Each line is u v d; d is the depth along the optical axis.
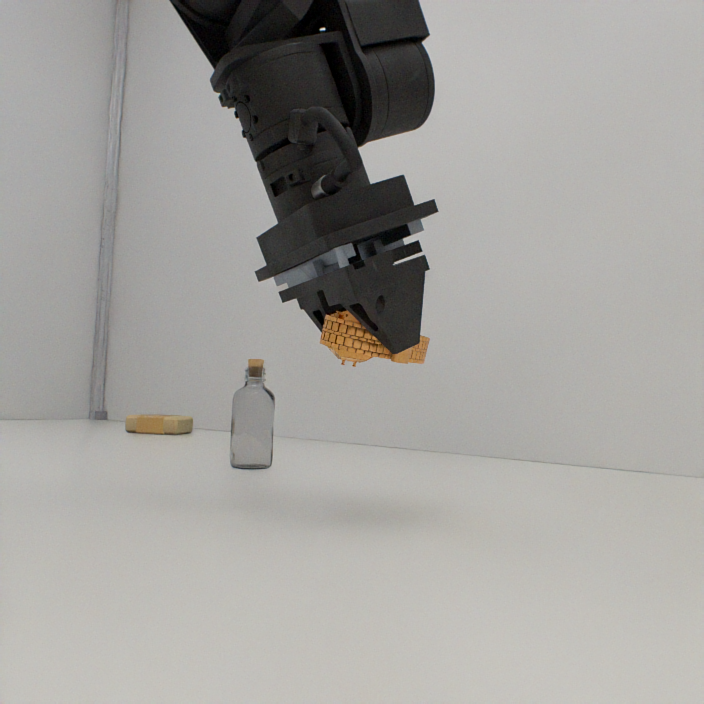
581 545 0.299
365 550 0.274
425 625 0.186
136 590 0.209
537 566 0.258
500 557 0.270
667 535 0.329
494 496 0.441
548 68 0.737
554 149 0.725
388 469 0.582
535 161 0.738
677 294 0.631
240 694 0.140
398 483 0.490
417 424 0.810
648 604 0.213
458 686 0.147
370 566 0.248
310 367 0.935
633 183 0.667
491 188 0.771
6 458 0.560
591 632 0.185
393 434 0.832
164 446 0.732
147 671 0.149
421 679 0.150
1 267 1.144
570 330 0.696
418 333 0.325
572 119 0.714
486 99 0.785
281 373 0.972
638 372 0.648
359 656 0.162
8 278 1.154
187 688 0.142
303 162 0.312
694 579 0.247
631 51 0.679
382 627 0.183
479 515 0.367
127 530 0.296
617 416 0.658
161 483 0.446
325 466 0.588
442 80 0.829
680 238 0.634
